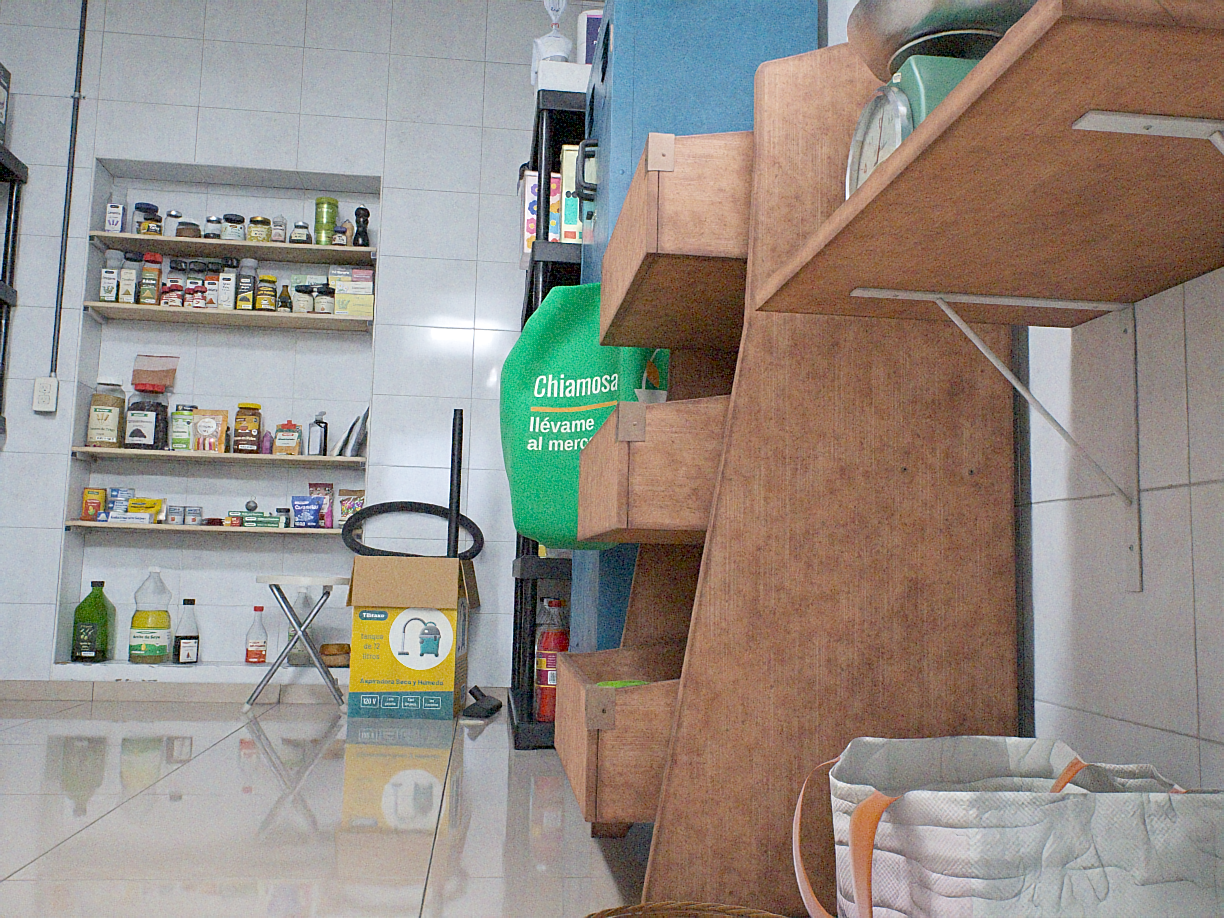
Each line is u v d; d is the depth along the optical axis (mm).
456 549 3422
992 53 688
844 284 1160
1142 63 656
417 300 3867
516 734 2820
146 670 3625
